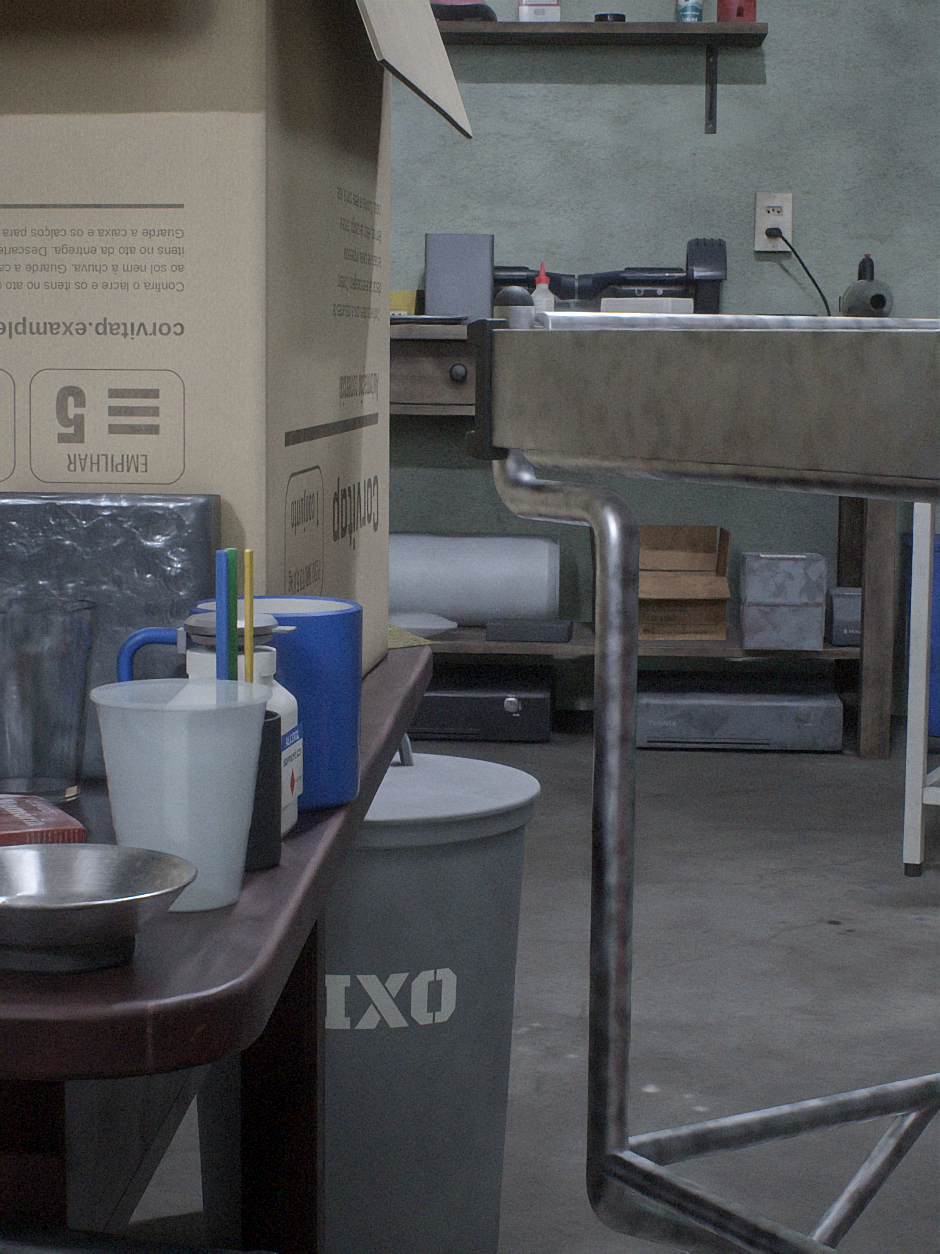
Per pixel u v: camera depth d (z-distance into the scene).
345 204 1.436
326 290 1.371
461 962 1.904
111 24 1.186
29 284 1.207
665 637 4.687
